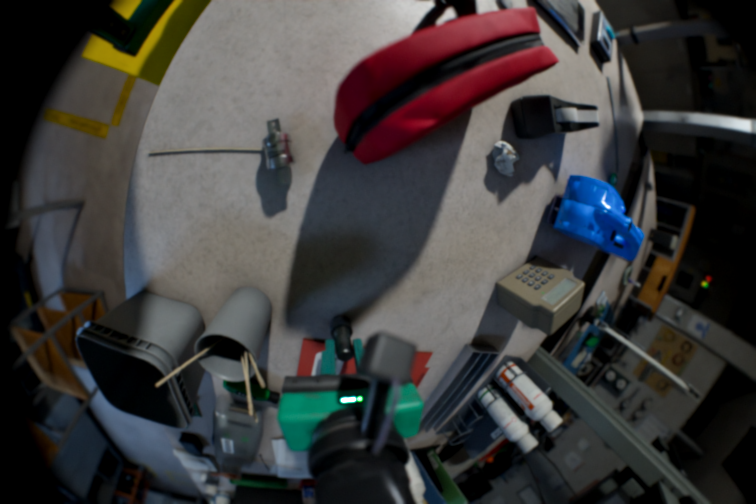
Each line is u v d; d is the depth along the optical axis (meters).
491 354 0.438
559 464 2.066
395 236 0.256
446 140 0.224
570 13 0.144
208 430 0.270
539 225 0.341
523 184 0.290
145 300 0.141
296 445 0.121
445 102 0.091
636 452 0.232
